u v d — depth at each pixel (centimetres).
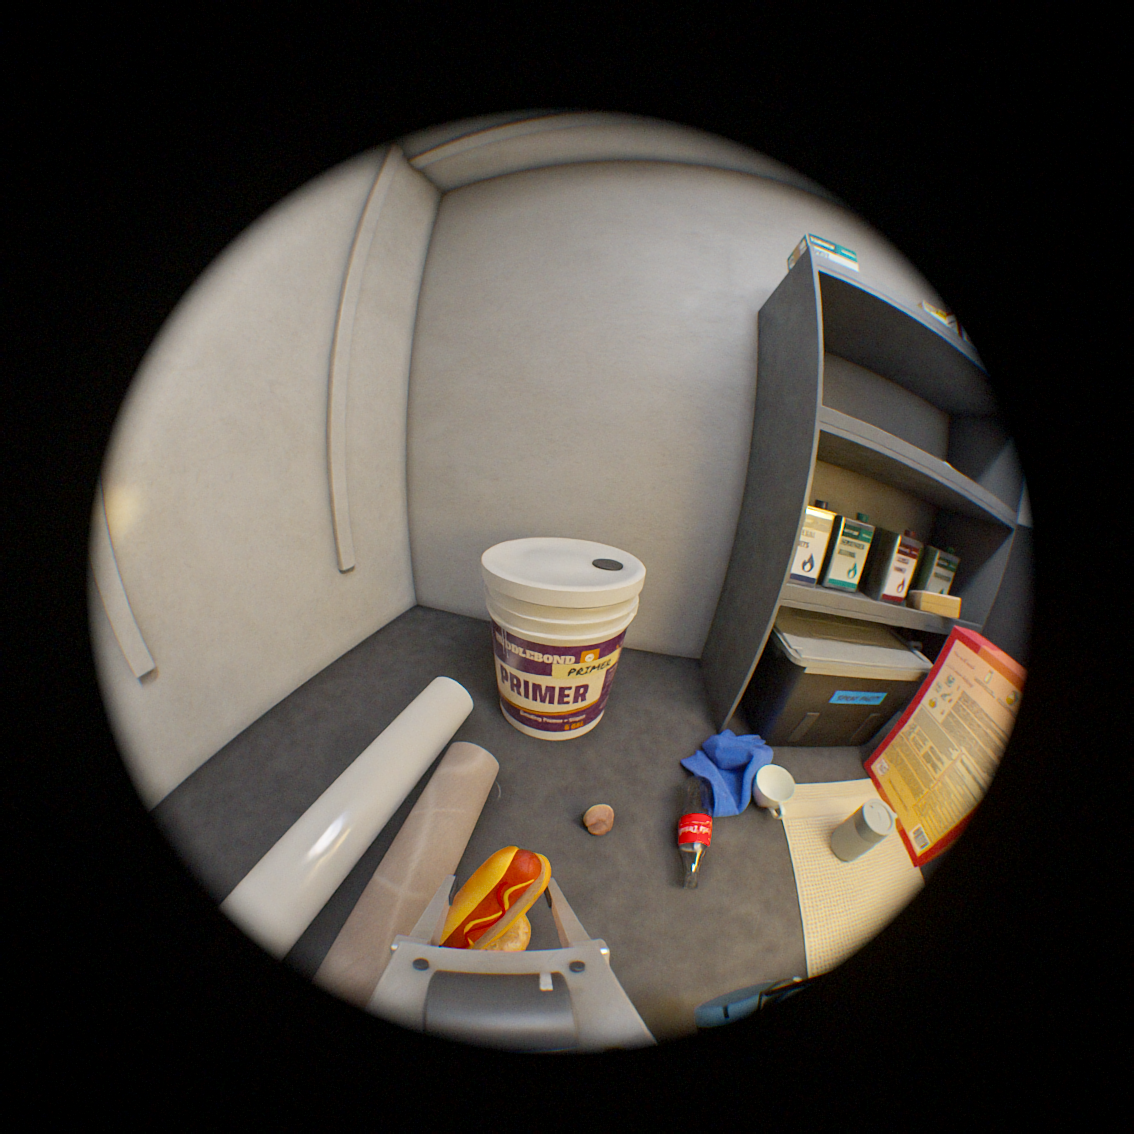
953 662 26.8
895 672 38.0
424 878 24.2
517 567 52.0
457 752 44.2
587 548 67.0
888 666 38.9
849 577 53.1
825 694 45.9
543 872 13.5
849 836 25.9
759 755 45.3
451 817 33.5
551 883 14.4
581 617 46.9
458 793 37.2
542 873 13.5
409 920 18.6
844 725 47.9
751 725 61.1
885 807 24.8
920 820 20.7
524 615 47.4
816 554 51.4
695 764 52.4
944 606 35.3
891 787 32.3
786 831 35.1
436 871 26.0
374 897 19.5
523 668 52.8
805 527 50.8
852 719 46.6
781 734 53.2
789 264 35.4
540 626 47.7
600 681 56.2
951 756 20.5
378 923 16.5
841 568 53.2
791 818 37.3
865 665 40.4
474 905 12.0
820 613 62.9
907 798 26.7
